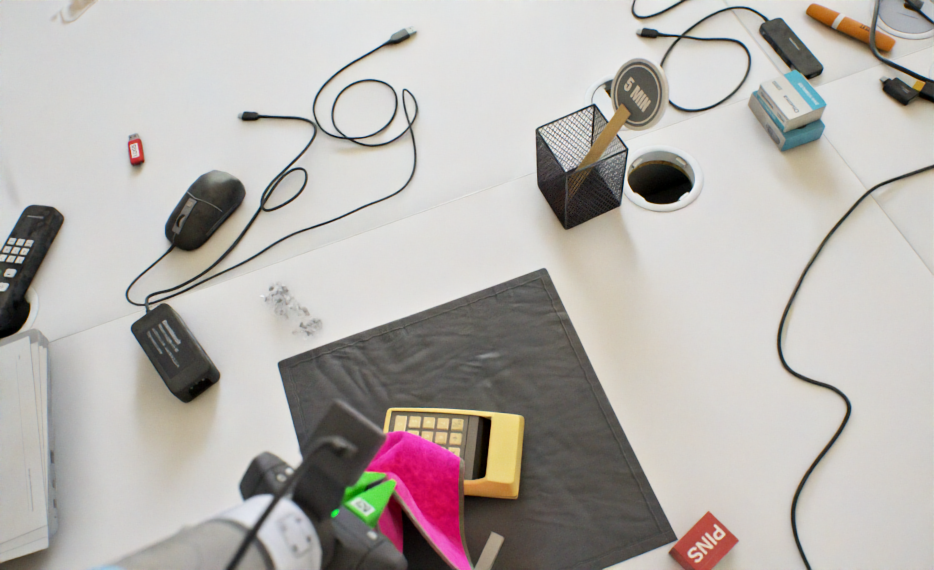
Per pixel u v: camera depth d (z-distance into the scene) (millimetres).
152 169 957
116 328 827
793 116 819
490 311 791
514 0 1039
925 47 915
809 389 718
